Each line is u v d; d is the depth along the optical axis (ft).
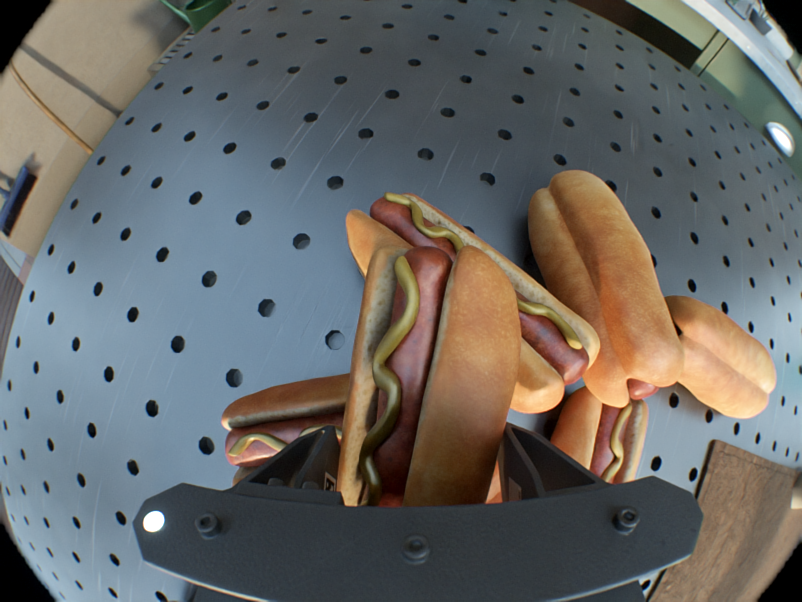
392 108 0.857
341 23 0.959
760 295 0.793
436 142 0.834
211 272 0.734
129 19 2.836
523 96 0.899
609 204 0.558
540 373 0.423
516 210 0.796
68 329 0.662
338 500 0.198
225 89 0.865
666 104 0.968
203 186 0.776
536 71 0.937
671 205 0.840
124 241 0.731
